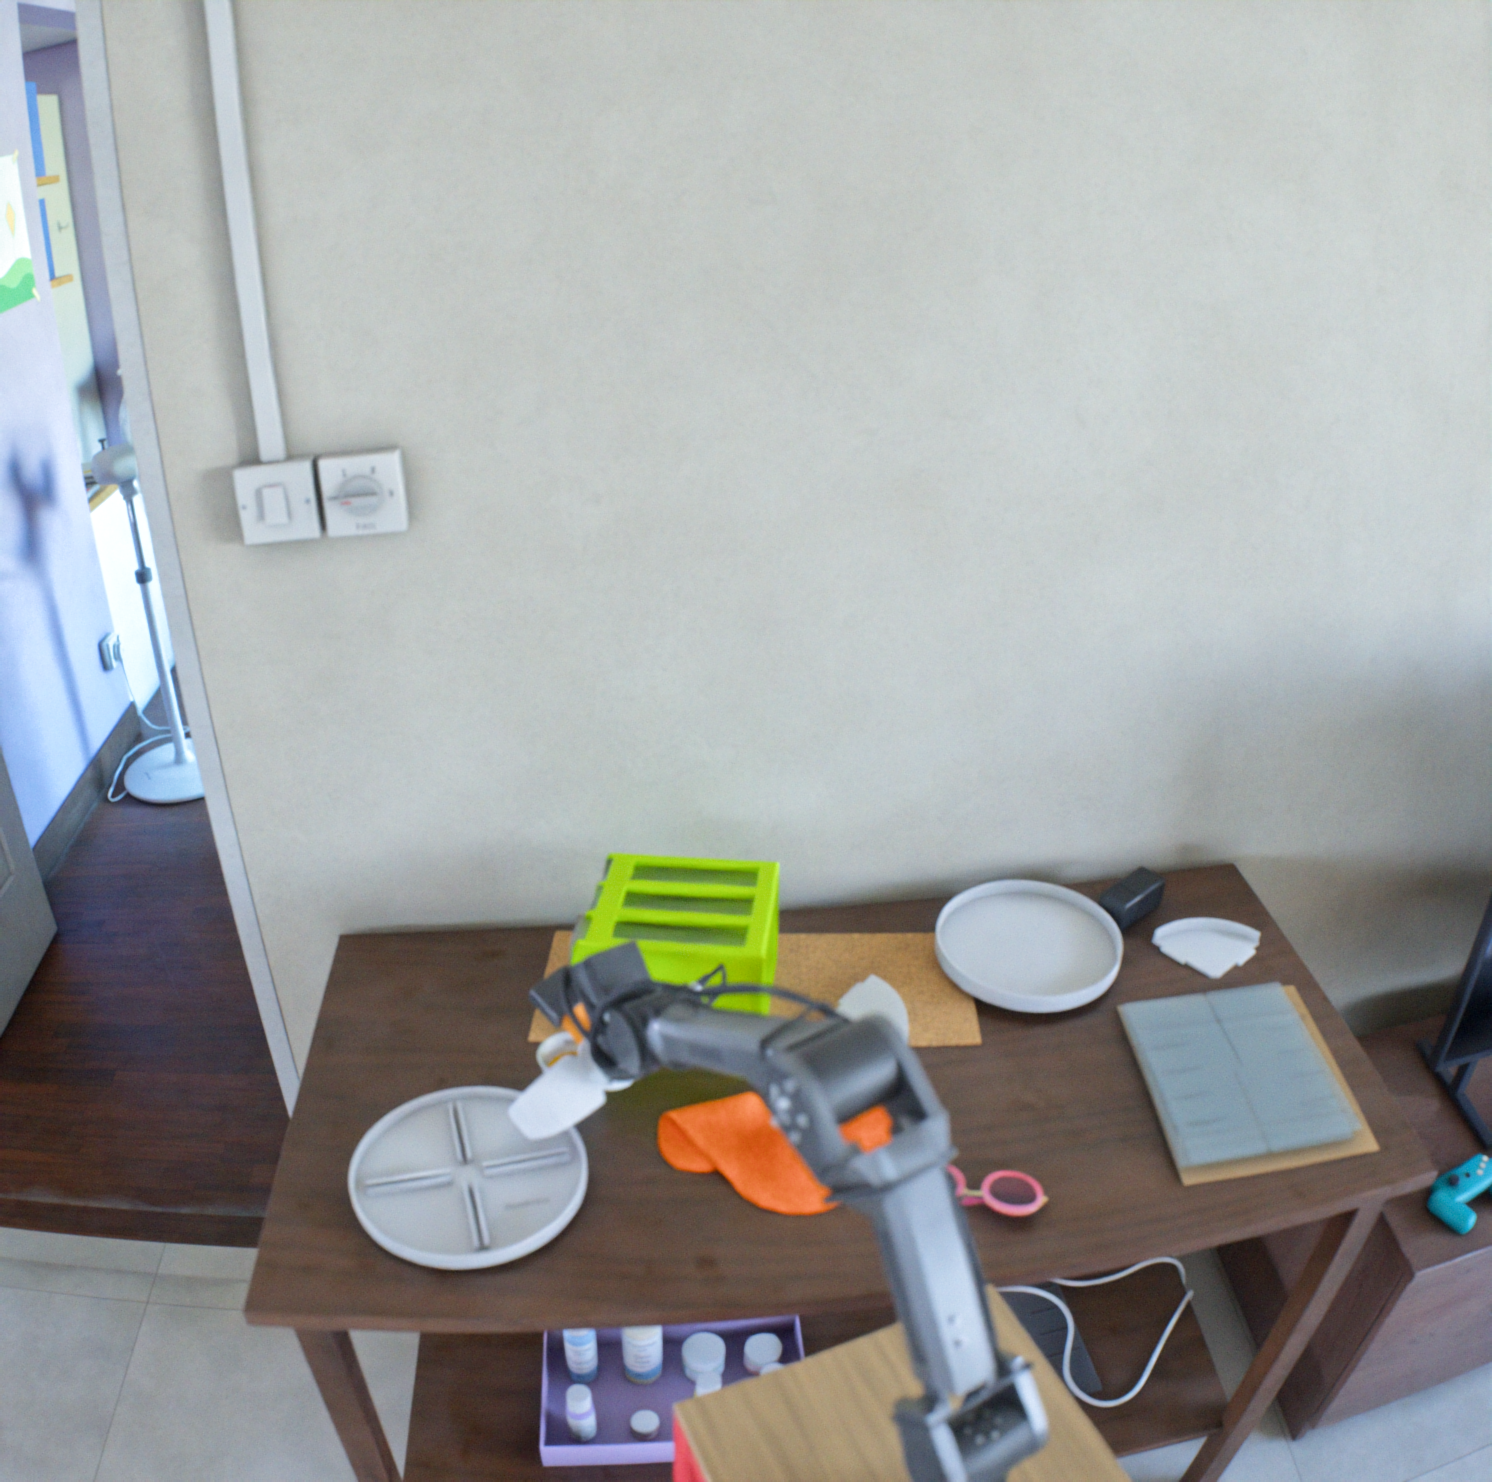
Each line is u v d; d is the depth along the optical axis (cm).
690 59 111.4
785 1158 111.7
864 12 108.1
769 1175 111.2
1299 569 130.9
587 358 125.2
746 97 112.8
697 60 111.4
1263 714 139.4
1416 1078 136.8
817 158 115.1
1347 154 108.8
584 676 140.6
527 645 139.2
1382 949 155.6
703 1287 100.3
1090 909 139.6
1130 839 147.8
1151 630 135.3
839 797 146.2
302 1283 103.9
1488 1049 126.6
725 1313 97.9
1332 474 125.5
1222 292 117.6
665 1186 112.1
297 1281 104.1
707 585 135.4
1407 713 138.5
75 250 622.5
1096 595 133.8
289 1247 108.0
